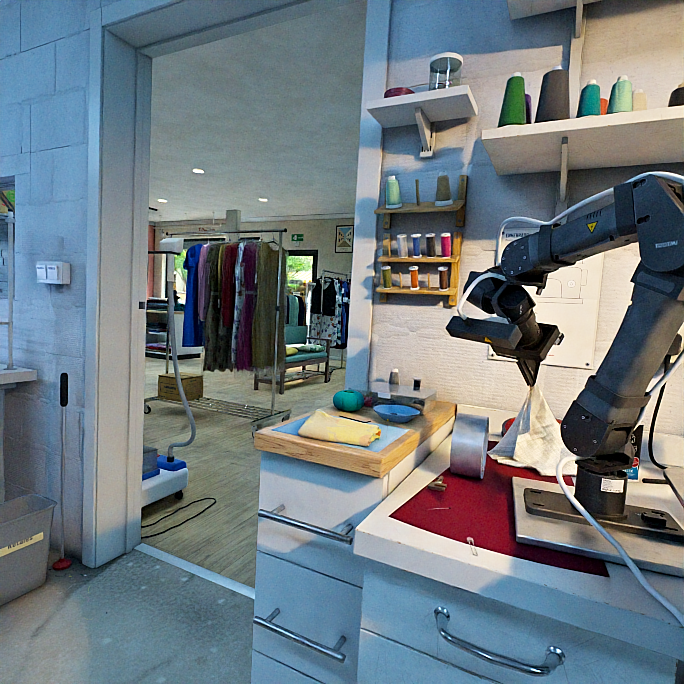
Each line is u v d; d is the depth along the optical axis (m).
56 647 1.356
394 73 1.139
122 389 1.798
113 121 1.667
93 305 1.683
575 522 0.593
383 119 1.087
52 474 1.864
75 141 1.710
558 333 0.790
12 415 1.980
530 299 0.762
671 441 0.897
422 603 0.567
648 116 0.708
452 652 0.552
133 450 1.856
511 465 0.832
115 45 1.649
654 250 0.515
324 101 4.086
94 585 1.654
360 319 1.196
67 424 1.806
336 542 0.718
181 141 5.343
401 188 1.143
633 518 0.594
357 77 3.628
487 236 1.055
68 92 1.714
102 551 1.779
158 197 8.421
